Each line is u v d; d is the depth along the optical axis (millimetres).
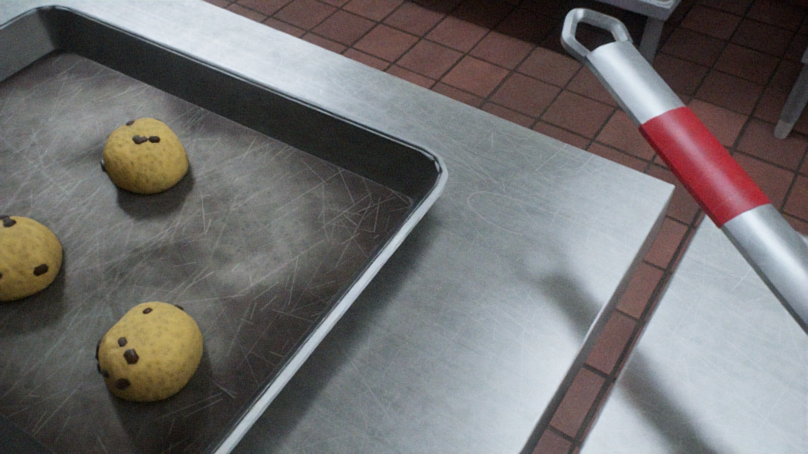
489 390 320
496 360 330
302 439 305
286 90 469
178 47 504
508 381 322
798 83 1655
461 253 373
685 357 329
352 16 2178
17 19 486
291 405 316
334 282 360
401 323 345
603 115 1843
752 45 2040
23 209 398
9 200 403
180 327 315
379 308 351
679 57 2010
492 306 350
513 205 396
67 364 330
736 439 302
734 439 302
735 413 310
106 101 462
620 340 1387
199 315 348
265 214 392
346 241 378
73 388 322
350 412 313
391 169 402
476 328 342
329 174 413
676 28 2105
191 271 366
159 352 303
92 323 346
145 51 469
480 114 449
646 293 1461
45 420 312
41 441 305
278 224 387
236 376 325
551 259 370
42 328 344
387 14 2182
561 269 365
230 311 349
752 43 2047
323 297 354
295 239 380
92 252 376
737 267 364
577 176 410
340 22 2156
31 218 393
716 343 334
